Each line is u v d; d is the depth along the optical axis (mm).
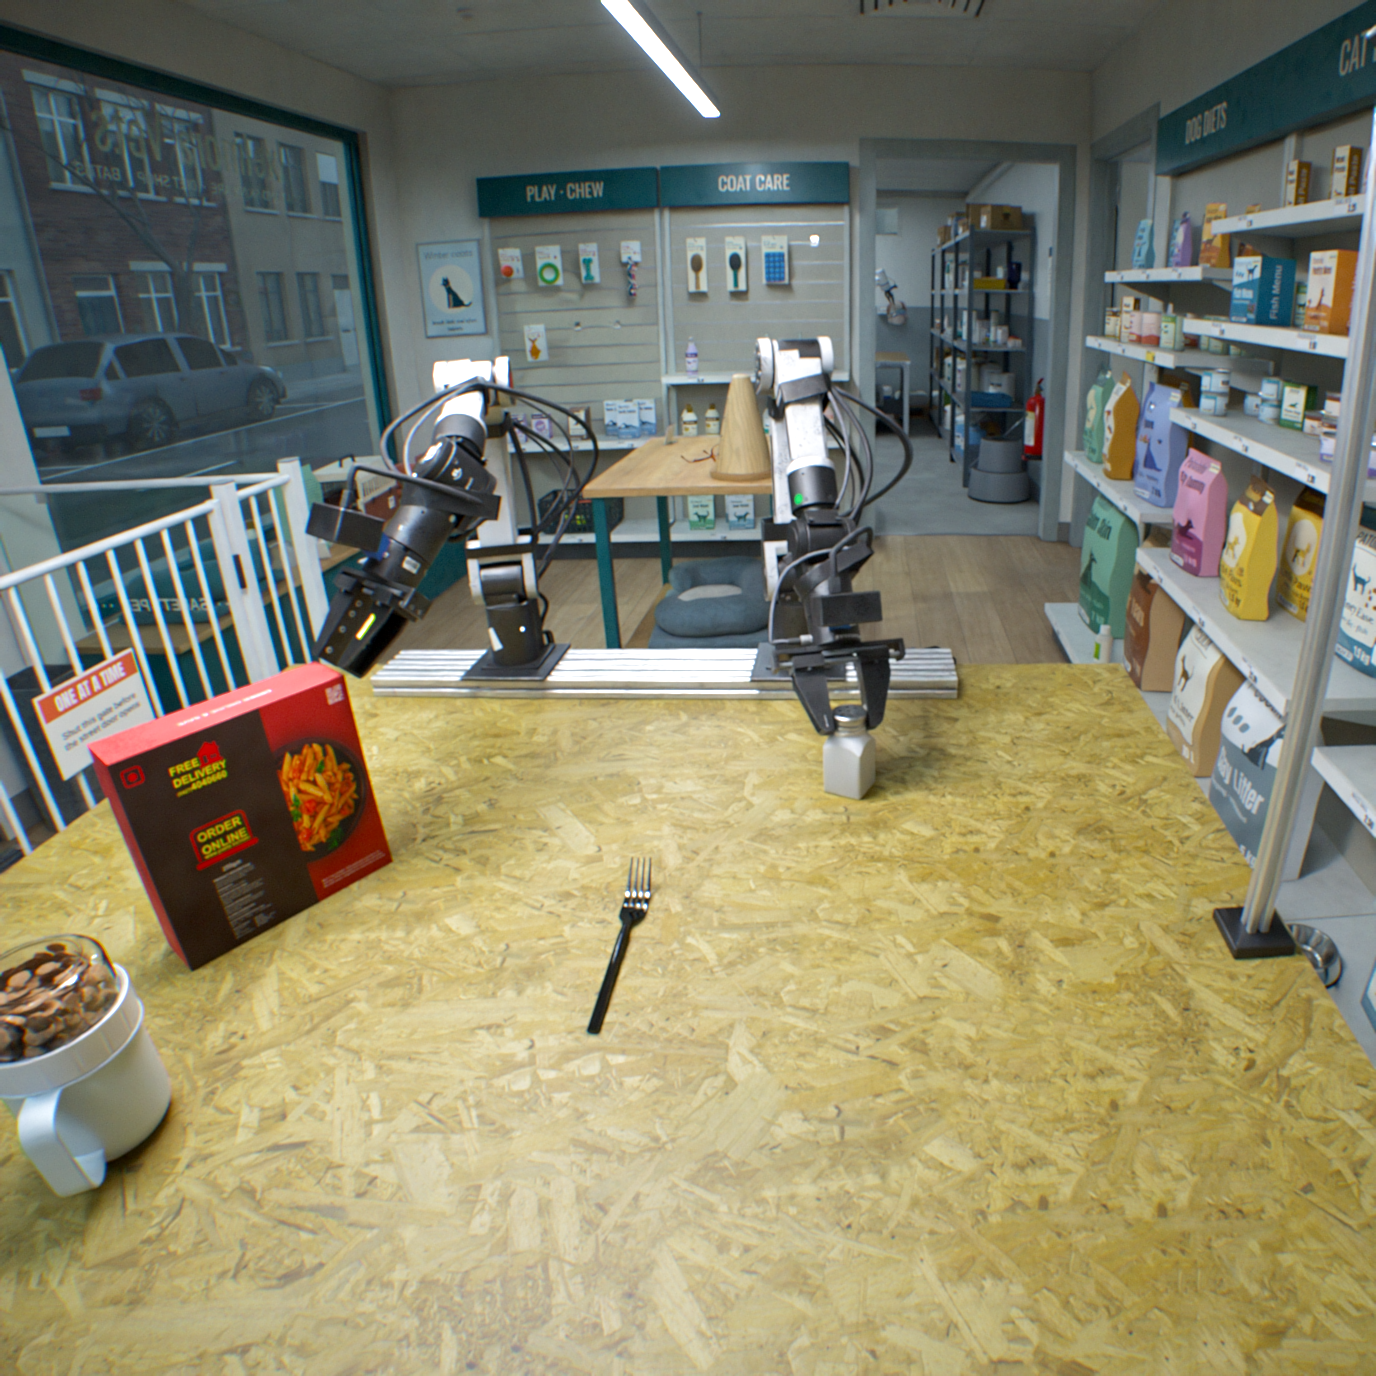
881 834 924
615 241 4316
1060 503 4923
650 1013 677
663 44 2503
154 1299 427
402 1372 408
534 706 1191
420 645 3513
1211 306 2724
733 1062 633
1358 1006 1512
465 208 4237
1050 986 711
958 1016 681
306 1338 419
